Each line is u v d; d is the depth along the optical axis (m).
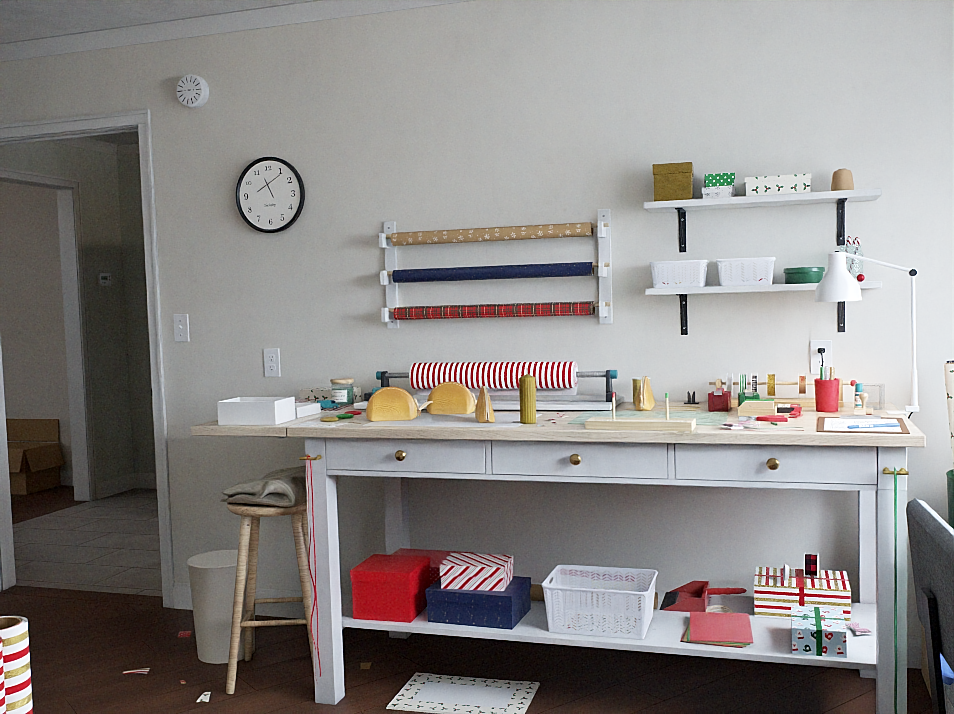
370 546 3.795
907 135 3.106
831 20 3.150
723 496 3.365
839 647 2.663
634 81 3.356
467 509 3.659
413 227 3.644
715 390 3.347
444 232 3.523
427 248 3.633
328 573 3.021
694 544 3.407
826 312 3.219
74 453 6.463
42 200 6.965
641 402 3.103
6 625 1.378
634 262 3.401
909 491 3.180
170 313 3.998
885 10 3.099
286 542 3.908
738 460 2.616
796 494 3.290
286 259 3.817
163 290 4.000
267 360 3.869
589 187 3.430
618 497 3.479
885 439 2.460
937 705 1.788
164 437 4.030
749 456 2.607
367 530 3.794
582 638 2.874
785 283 3.160
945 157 3.077
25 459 6.738
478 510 3.646
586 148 3.423
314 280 3.786
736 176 3.275
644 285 3.396
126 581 4.508
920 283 3.125
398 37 3.608
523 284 3.529
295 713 2.991
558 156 3.456
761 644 2.782
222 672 3.346
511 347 3.560
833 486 2.548
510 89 3.492
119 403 6.750
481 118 3.533
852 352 3.203
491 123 3.523
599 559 3.516
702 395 3.362
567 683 3.161
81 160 6.404
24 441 7.170
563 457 2.765
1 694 1.283
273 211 3.781
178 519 4.058
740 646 2.760
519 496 3.592
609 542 3.501
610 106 3.387
